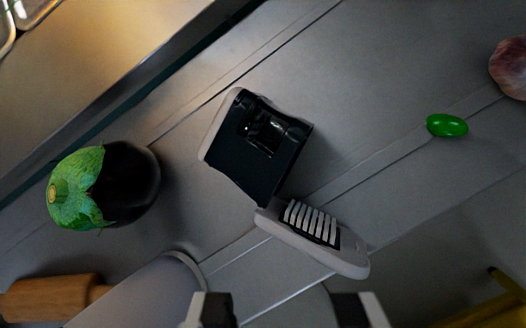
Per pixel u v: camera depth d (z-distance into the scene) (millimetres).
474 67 268
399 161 273
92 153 284
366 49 309
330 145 300
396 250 851
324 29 333
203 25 376
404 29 300
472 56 271
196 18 352
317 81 321
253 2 438
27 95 437
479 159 251
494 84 257
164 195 360
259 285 293
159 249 345
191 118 372
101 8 420
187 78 390
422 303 800
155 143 384
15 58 473
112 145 320
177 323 241
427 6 297
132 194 288
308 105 319
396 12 307
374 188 275
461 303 770
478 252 781
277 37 350
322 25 335
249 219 313
